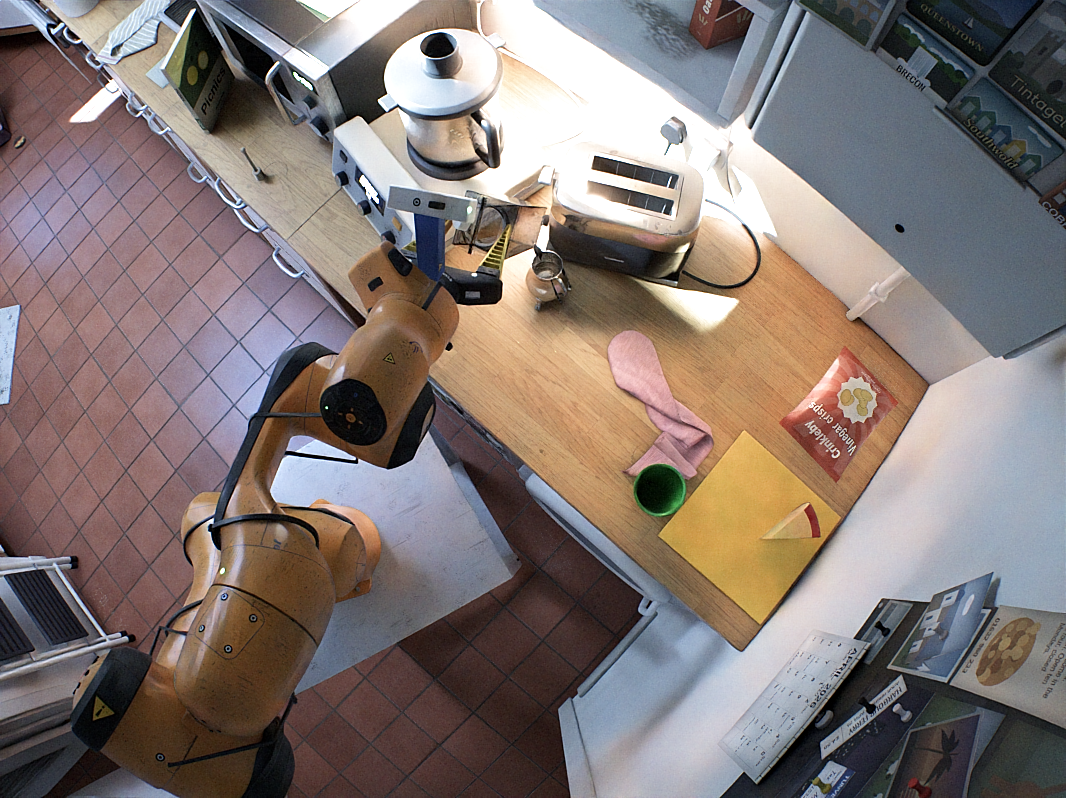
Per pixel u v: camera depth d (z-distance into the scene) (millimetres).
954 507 756
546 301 1210
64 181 2325
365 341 611
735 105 733
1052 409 661
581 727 1524
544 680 1877
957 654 508
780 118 576
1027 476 626
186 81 1161
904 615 657
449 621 1921
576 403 1165
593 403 1165
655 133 1253
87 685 439
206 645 457
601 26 804
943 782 398
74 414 2071
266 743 471
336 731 1827
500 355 1186
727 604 1078
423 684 1871
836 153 556
